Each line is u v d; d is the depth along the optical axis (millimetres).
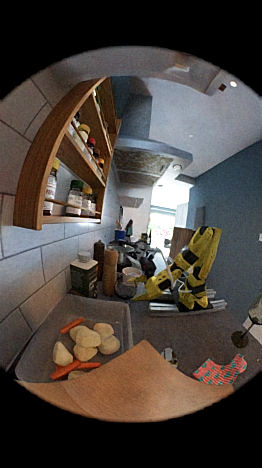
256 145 419
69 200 239
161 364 81
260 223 663
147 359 88
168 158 486
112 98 172
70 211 243
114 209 1165
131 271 472
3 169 57
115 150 476
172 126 927
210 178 1664
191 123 764
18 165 83
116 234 1128
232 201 1151
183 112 632
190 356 112
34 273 158
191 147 1244
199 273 237
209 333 165
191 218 2432
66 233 291
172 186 3244
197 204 2187
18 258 117
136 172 734
